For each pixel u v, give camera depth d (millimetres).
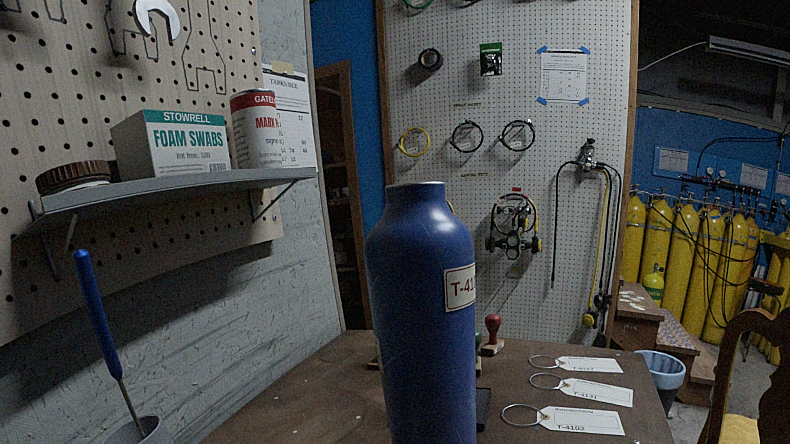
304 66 447
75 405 279
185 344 417
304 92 473
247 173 317
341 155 1787
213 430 492
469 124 1469
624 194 1515
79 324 268
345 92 1434
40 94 139
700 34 1923
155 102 243
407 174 1695
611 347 2179
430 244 216
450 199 1737
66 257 221
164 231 322
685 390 2160
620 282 1870
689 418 2073
